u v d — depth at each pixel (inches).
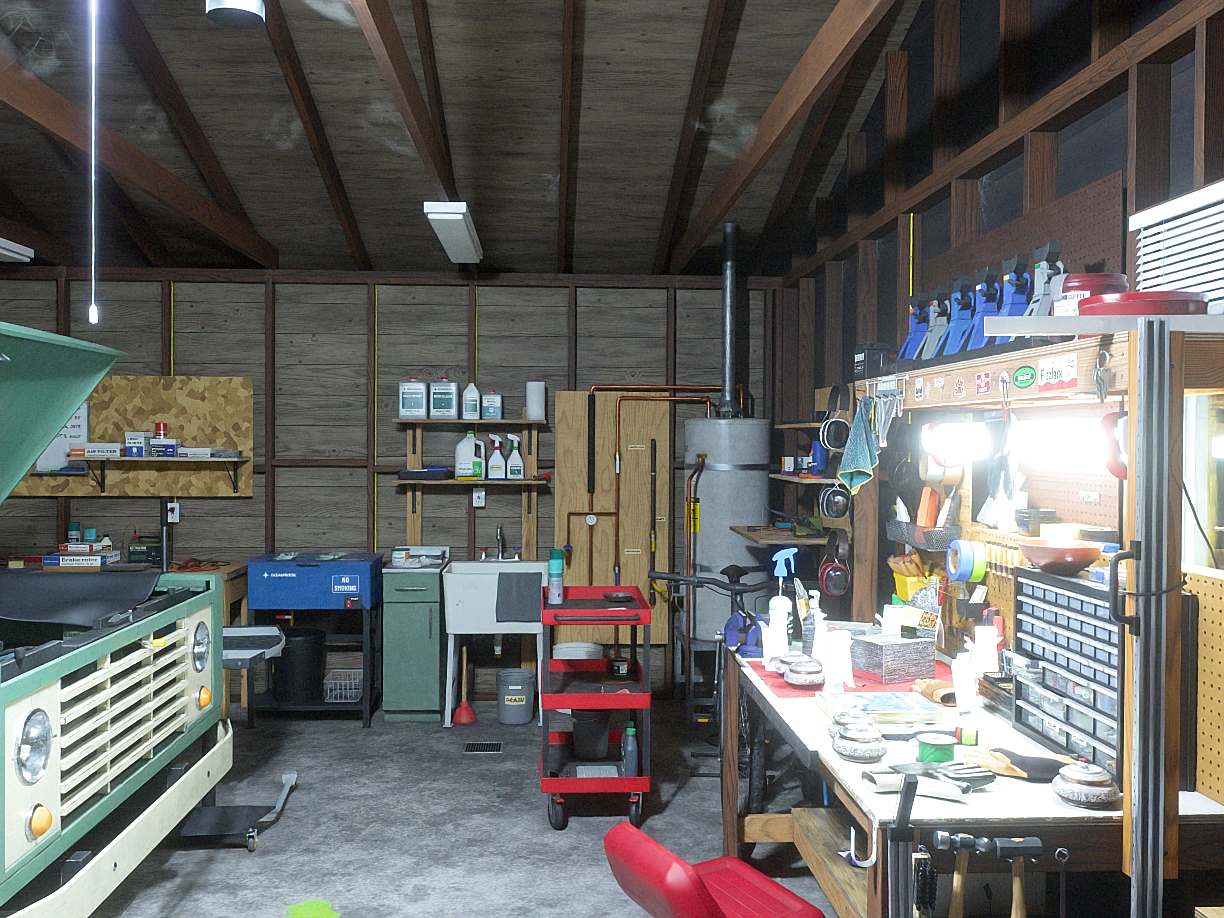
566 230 261.09
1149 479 80.80
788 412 269.04
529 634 267.73
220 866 163.43
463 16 186.27
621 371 271.62
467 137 222.09
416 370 268.80
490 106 211.74
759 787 155.16
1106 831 83.00
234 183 238.58
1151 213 102.63
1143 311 86.35
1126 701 82.48
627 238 265.38
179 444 255.84
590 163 232.16
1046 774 90.50
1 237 228.91
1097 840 82.97
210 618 159.66
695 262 278.44
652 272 280.69
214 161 226.60
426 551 264.36
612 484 267.61
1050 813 83.28
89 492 260.93
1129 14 115.33
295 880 158.44
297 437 267.41
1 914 146.60
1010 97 139.18
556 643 267.37
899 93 186.99
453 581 241.92
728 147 226.68
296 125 217.32
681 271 283.44
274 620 258.13
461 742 230.80
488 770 211.46
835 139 224.19
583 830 179.37
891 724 109.12
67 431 260.11
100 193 230.60
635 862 106.61
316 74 201.42
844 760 96.75
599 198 246.52
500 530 256.33
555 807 178.54
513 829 179.64
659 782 204.71
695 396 272.73
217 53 195.21
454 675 259.96
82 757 114.42
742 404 259.75
